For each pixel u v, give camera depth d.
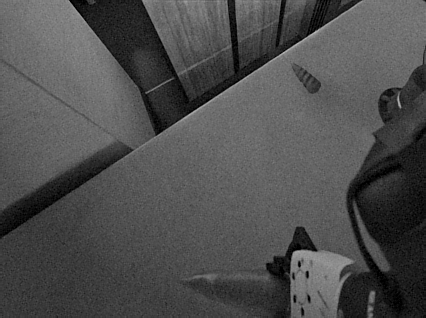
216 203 0.614
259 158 0.697
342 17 1.184
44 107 0.487
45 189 0.642
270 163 0.690
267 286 0.321
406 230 0.152
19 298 0.481
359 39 1.082
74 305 0.480
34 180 0.594
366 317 0.204
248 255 0.549
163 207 0.601
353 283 0.236
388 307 0.198
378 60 1.000
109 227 0.568
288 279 0.334
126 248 0.543
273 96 0.846
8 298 0.480
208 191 0.631
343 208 0.627
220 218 0.593
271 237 0.574
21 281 0.497
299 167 0.688
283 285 0.324
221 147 0.713
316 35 1.080
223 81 1.695
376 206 0.167
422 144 0.171
